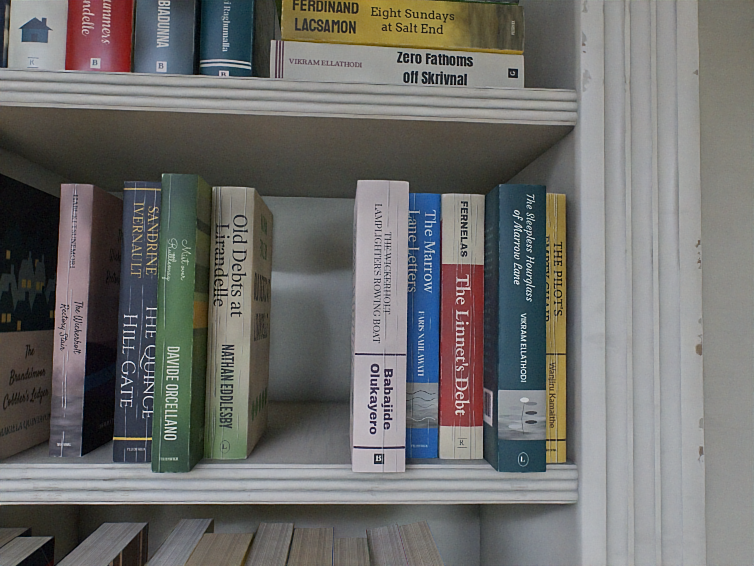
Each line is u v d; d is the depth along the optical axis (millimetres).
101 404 486
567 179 484
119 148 550
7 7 461
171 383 412
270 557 474
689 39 462
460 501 441
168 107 445
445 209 473
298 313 759
